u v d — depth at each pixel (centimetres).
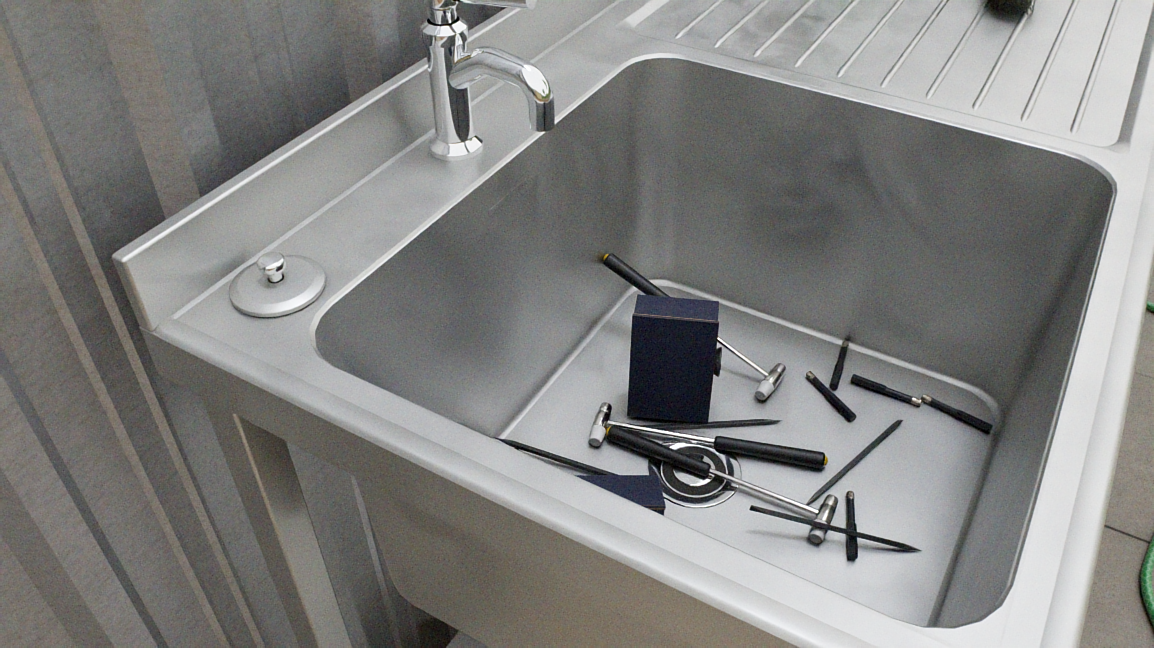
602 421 93.4
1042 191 83.9
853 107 88.9
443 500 55.4
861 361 101.9
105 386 69.4
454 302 79.6
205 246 65.1
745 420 94.8
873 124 88.8
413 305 74.5
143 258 60.7
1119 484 166.9
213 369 61.5
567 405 97.2
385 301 71.1
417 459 54.5
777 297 105.7
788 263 102.4
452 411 84.6
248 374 59.9
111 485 73.4
